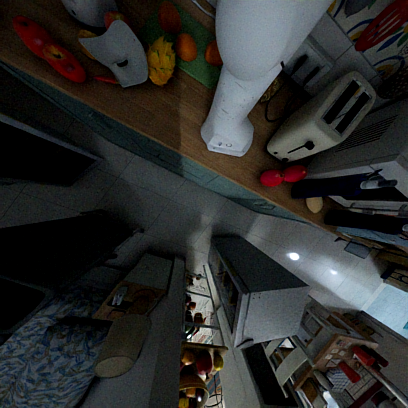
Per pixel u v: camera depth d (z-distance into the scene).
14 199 1.027
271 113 0.478
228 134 0.372
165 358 0.508
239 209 1.447
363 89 0.325
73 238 0.674
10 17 0.308
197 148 0.448
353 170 0.368
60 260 0.526
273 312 0.661
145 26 0.355
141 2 0.351
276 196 0.547
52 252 0.536
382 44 0.323
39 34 0.284
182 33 0.350
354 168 0.360
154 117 0.405
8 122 0.520
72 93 0.355
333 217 0.589
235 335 0.643
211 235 1.434
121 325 0.565
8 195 1.015
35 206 1.063
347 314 2.185
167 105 0.406
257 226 1.535
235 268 0.813
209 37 0.390
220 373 1.093
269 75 0.221
